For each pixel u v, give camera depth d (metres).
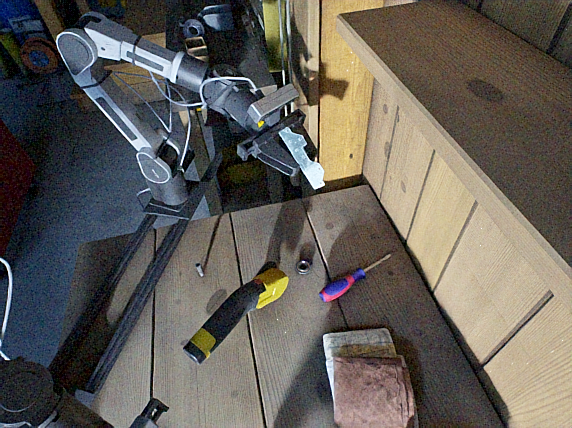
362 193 0.941
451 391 0.615
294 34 0.773
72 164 2.465
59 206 2.196
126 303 0.763
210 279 0.792
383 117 0.805
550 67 0.355
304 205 0.927
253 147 0.622
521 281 0.484
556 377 0.457
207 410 0.616
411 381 0.629
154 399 0.454
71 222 2.100
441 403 0.603
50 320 1.685
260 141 0.617
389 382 0.579
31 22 3.355
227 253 0.836
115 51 0.629
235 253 0.835
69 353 0.689
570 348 0.426
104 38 0.614
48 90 3.184
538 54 0.374
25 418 0.360
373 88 0.826
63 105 3.005
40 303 1.749
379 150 0.863
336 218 0.889
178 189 0.882
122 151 2.532
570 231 0.222
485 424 0.579
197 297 0.763
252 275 0.792
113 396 0.640
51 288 1.803
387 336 0.668
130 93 2.872
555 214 0.231
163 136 0.834
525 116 0.303
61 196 2.255
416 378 0.632
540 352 0.476
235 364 0.665
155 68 0.652
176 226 0.874
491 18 0.445
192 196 0.932
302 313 0.726
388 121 0.784
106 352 0.674
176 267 0.818
